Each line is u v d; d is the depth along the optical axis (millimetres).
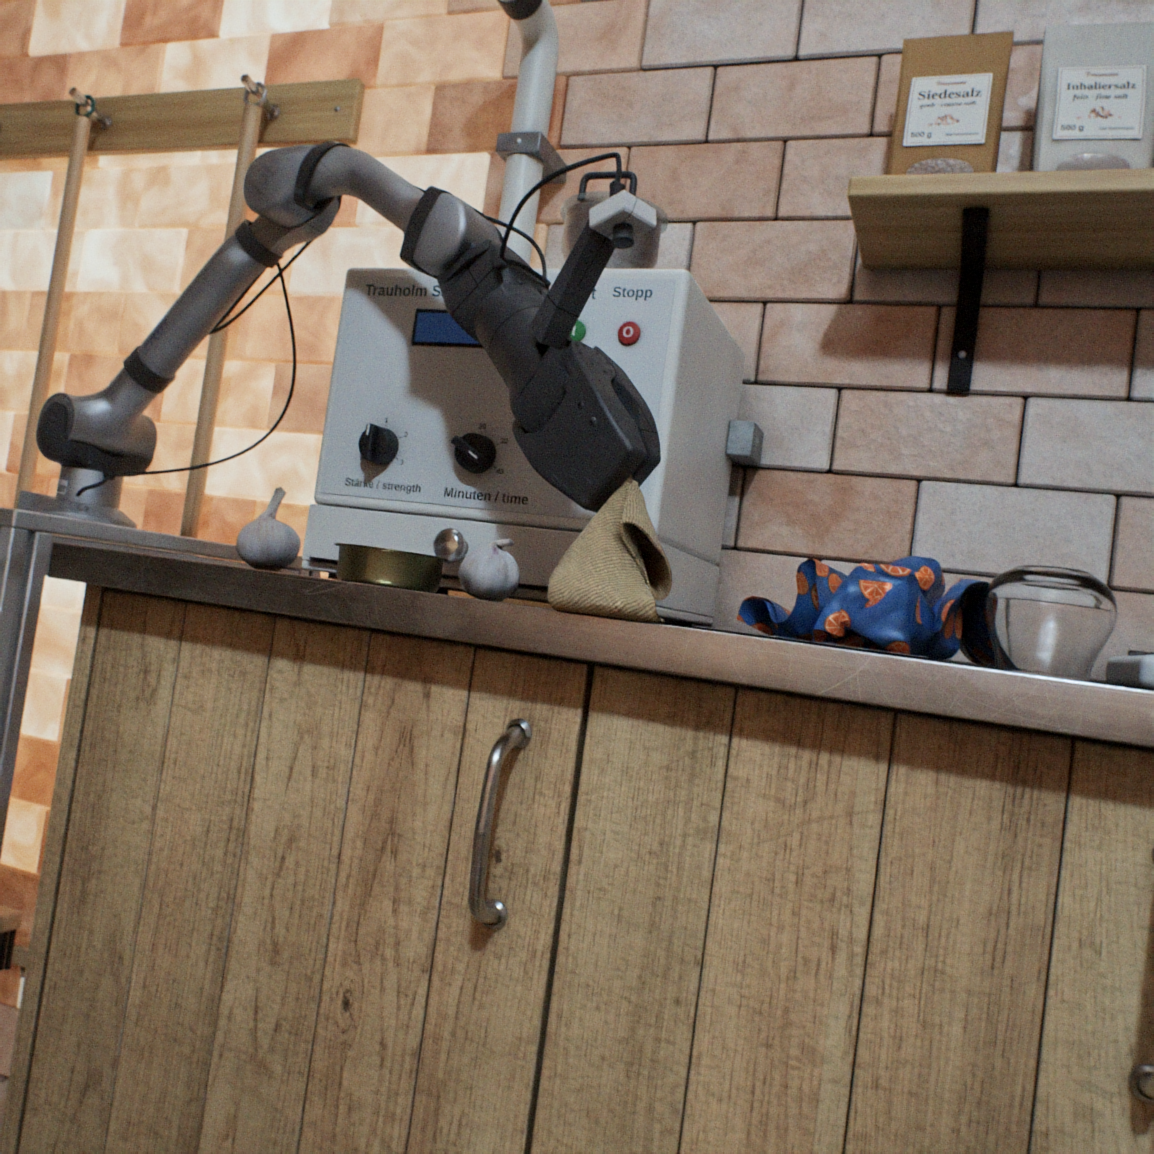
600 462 736
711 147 1271
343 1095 753
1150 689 572
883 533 1159
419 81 1433
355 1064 752
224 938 802
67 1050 846
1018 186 949
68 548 843
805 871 652
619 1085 682
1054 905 608
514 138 1262
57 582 1588
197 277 1052
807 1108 639
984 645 916
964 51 1080
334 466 1066
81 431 1087
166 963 819
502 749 697
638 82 1315
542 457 765
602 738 708
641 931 686
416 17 1451
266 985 785
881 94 1203
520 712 731
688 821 682
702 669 647
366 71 1468
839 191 1210
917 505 1149
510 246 1256
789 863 656
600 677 713
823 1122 635
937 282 1163
